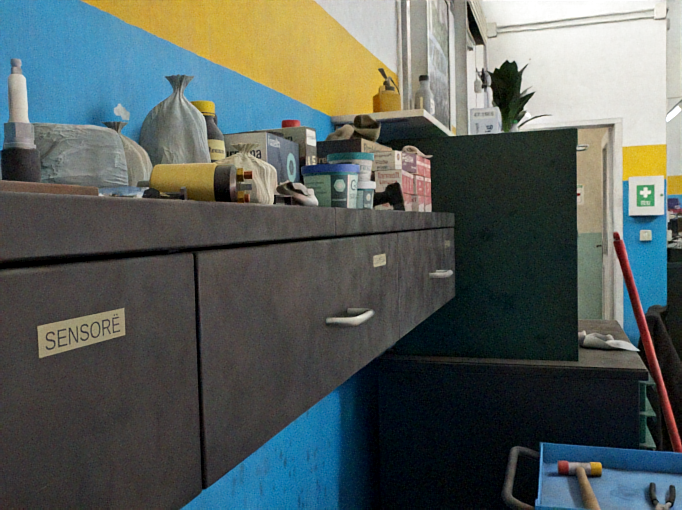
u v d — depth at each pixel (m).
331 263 0.767
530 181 1.801
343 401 1.859
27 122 0.431
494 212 1.835
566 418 1.749
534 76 5.522
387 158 1.361
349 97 1.942
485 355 1.863
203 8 1.136
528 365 1.771
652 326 3.030
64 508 0.348
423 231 1.305
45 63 0.781
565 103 5.460
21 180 0.424
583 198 6.907
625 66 5.308
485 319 1.858
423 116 1.709
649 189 5.203
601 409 1.721
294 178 1.170
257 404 0.574
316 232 0.720
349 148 1.472
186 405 0.464
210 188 0.619
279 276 0.622
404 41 2.562
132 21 0.944
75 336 0.357
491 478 1.817
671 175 9.490
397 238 1.093
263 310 0.587
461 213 1.862
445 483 1.857
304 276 0.684
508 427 1.796
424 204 1.582
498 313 1.846
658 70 5.238
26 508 0.323
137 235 0.411
